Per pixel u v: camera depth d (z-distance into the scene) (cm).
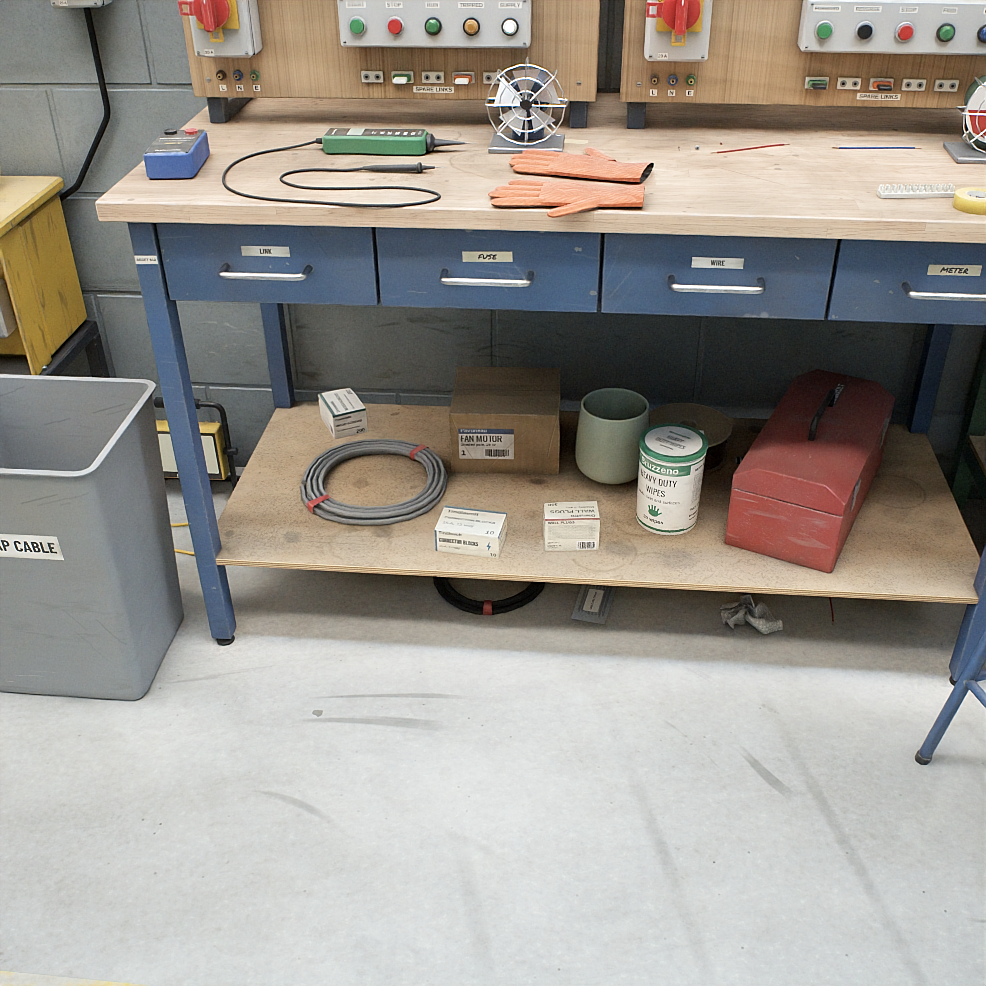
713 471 223.5
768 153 176.3
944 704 179.6
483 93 185.6
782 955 157.4
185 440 187.3
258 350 248.7
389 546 204.3
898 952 157.4
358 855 172.8
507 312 237.4
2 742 193.4
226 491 258.8
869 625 216.5
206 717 198.1
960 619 217.6
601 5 200.9
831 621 217.7
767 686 202.9
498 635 215.6
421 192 162.4
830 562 194.4
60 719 198.0
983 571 187.8
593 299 166.2
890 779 184.1
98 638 192.2
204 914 164.2
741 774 185.5
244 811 180.3
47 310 225.2
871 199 157.9
